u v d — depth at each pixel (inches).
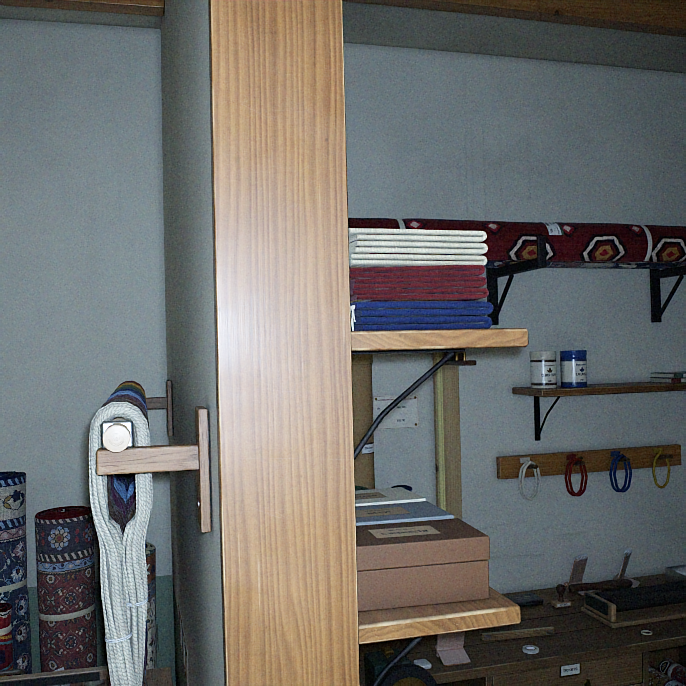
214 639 37.14
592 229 98.78
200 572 45.55
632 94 115.83
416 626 37.03
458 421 105.88
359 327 38.92
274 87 32.90
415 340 37.26
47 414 93.87
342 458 33.39
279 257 32.84
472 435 108.12
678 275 111.12
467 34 102.39
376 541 39.17
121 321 96.31
